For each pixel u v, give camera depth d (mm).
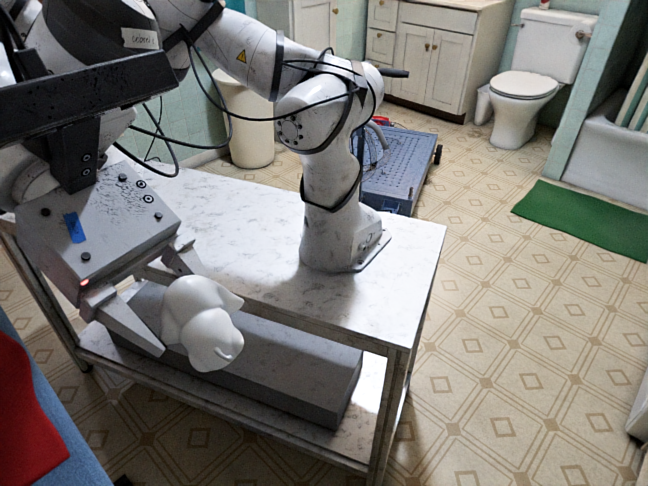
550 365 1522
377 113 3348
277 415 1216
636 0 2015
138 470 1234
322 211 813
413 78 3182
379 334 761
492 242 2078
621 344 1594
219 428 1338
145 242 326
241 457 1267
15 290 1810
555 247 2049
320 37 2561
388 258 924
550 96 2636
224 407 1246
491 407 1395
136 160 423
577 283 1854
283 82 736
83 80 243
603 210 2293
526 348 1582
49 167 314
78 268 292
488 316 1705
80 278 289
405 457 1268
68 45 353
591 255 2003
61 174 301
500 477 1222
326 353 1263
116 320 303
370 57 3347
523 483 1208
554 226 2171
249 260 917
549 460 1259
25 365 515
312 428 1186
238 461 1258
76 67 365
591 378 1479
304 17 2402
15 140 219
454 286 1839
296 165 2680
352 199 812
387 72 1663
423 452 1280
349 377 1199
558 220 2218
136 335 309
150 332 312
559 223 2195
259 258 923
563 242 2080
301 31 2421
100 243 308
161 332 322
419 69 3113
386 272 889
